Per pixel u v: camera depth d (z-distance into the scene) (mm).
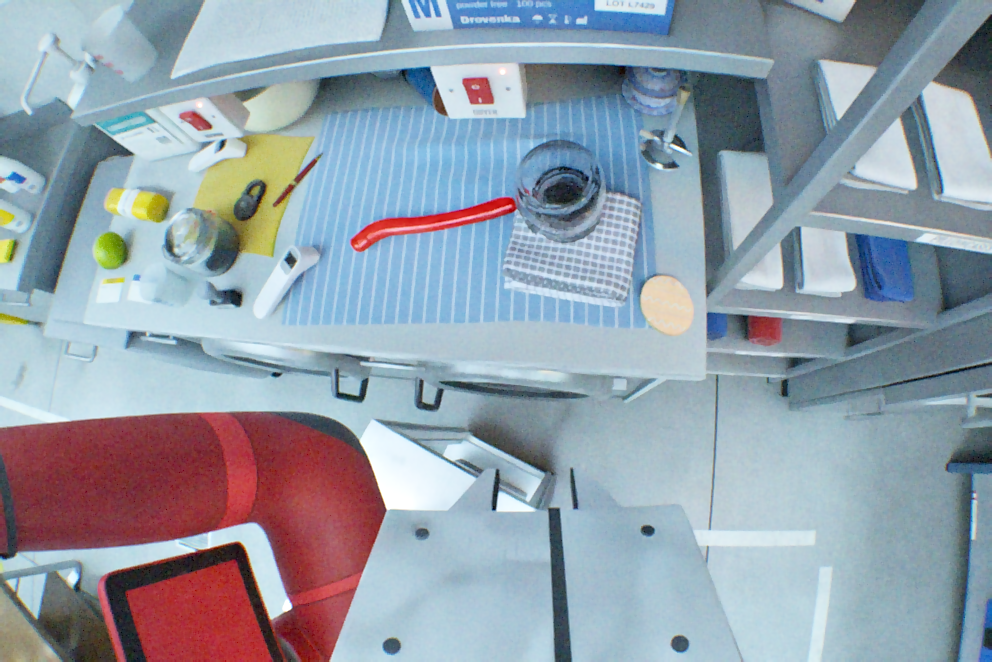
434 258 700
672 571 155
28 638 1092
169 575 277
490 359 655
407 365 788
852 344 1013
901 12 445
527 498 1342
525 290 657
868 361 937
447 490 754
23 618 1113
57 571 1594
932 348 713
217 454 320
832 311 698
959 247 393
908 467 1335
